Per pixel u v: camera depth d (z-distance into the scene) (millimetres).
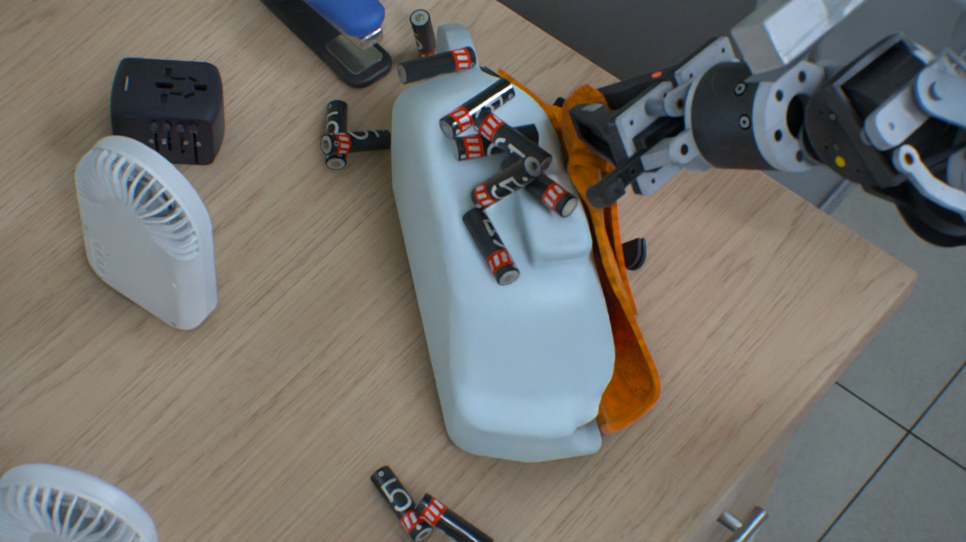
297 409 1364
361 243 1438
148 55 1516
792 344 1413
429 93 1351
